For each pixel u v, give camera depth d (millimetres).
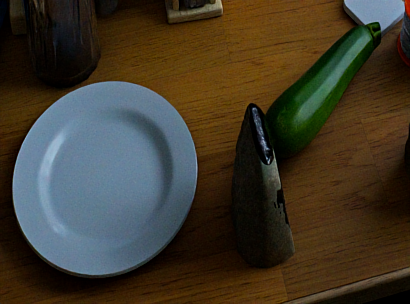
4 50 954
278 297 801
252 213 789
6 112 904
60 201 837
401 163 902
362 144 913
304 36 999
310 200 866
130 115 899
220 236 834
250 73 960
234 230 840
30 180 838
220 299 795
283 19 1013
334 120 929
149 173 863
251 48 982
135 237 811
